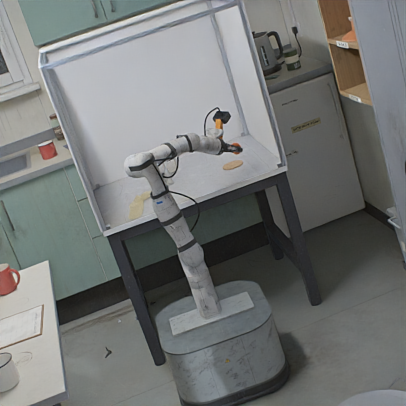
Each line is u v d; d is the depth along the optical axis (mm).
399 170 2537
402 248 3248
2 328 2597
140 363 3596
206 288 3094
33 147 4372
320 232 4320
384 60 2340
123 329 3959
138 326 3940
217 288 3385
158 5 4128
